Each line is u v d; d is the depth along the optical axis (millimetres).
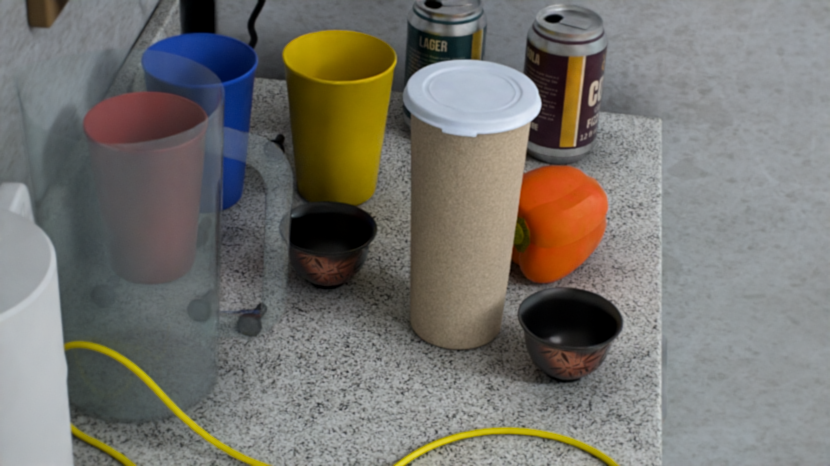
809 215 1558
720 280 1608
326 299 1226
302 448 1085
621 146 1436
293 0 1505
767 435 1701
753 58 1481
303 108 1281
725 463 1727
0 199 905
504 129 1075
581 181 1249
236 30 1528
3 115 1099
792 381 1661
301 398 1128
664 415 1313
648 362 1180
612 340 1123
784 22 1459
